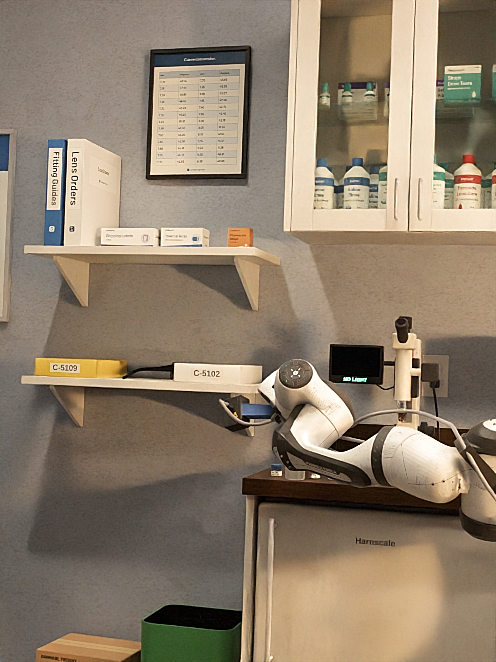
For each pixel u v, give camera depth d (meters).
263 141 3.095
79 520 3.204
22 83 3.304
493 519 1.865
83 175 2.937
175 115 3.154
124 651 2.996
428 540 2.368
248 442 3.075
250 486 2.429
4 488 3.272
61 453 3.227
